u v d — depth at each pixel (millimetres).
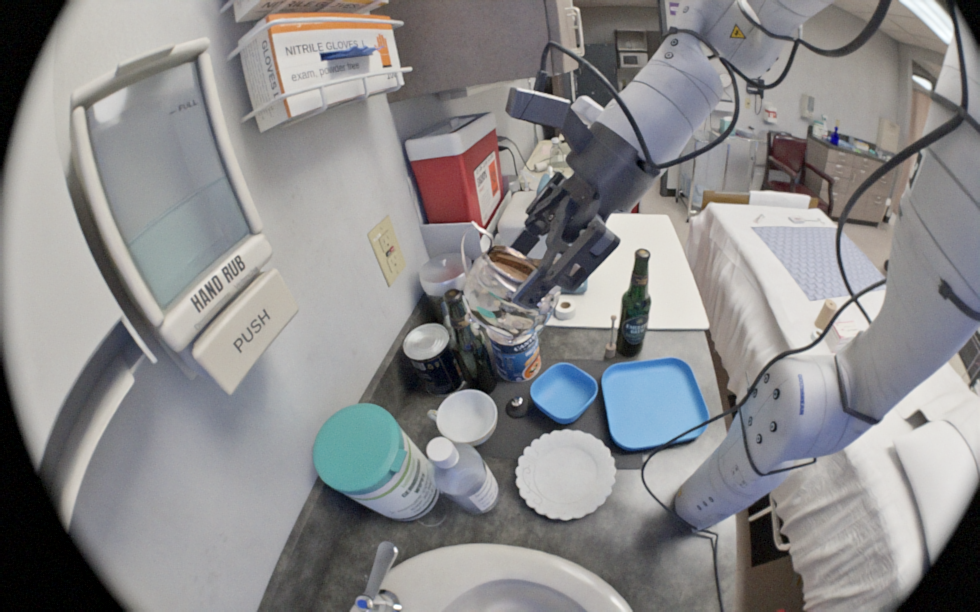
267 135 293
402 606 243
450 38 438
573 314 695
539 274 267
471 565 303
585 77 4714
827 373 151
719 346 1281
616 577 273
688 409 471
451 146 560
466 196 625
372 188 513
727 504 231
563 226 259
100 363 92
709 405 467
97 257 100
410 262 644
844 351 161
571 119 227
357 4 318
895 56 1053
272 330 221
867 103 1686
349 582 274
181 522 120
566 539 337
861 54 1392
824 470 428
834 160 1975
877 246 1867
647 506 353
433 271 618
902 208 70
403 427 527
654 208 3023
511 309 299
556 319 705
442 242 686
